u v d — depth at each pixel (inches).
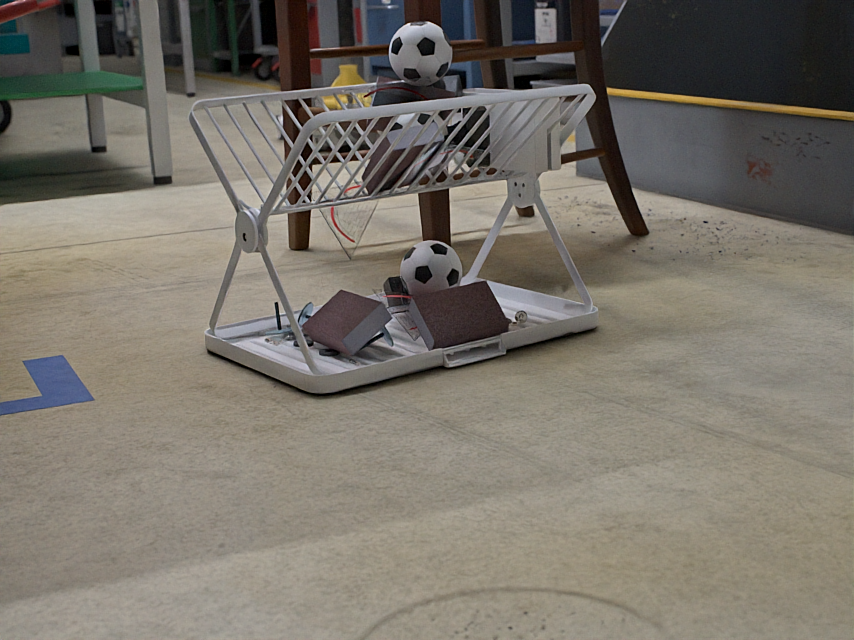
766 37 122.98
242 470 49.49
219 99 64.88
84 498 47.45
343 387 58.18
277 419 55.17
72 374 63.12
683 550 40.91
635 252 84.77
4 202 118.35
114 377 62.36
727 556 40.35
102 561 42.08
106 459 51.35
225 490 47.58
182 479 48.86
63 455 52.02
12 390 61.03
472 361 61.62
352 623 37.22
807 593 37.74
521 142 65.82
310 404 56.95
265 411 56.29
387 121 67.37
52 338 70.06
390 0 190.60
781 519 42.86
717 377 58.06
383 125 67.62
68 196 120.15
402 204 107.34
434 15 74.72
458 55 77.21
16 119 200.92
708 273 77.98
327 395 58.09
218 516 45.26
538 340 64.38
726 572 39.29
